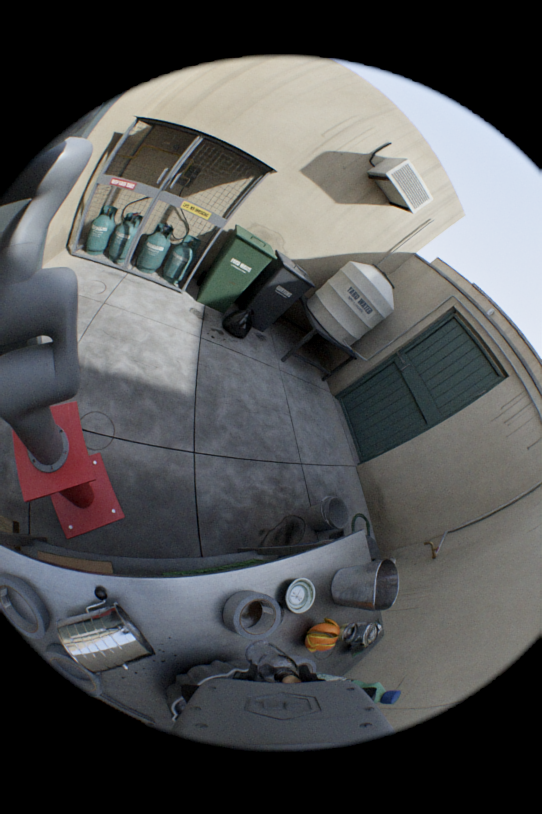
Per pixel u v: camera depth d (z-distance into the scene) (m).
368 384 2.804
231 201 1.627
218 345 2.031
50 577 0.111
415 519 1.794
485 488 1.319
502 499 1.135
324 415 2.673
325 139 1.003
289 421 2.150
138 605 0.196
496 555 0.534
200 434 1.423
